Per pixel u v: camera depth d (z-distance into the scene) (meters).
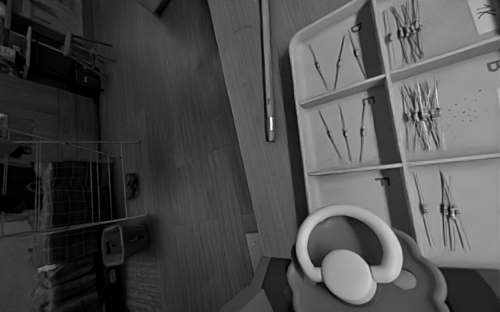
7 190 1.386
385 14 0.135
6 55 2.099
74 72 2.542
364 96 0.140
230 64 0.227
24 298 2.072
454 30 0.114
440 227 0.114
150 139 1.796
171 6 1.690
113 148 2.326
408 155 0.124
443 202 0.114
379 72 0.136
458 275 0.052
